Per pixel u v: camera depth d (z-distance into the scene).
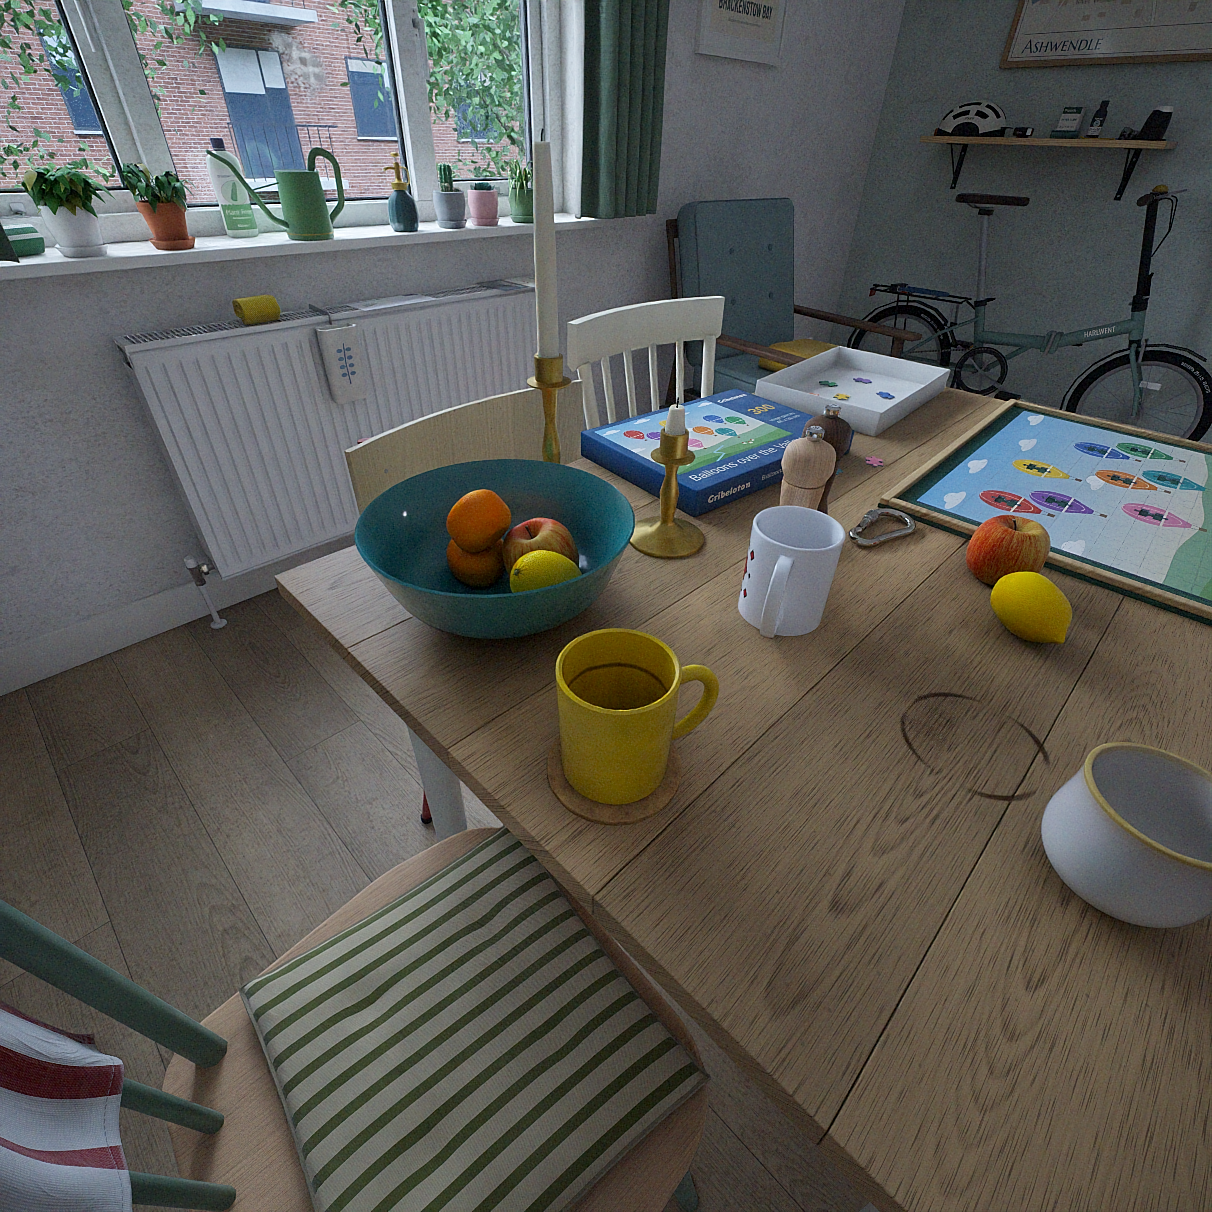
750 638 0.587
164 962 1.043
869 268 3.393
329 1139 0.495
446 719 0.497
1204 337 2.600
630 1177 0.505
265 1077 0.552
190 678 1.578
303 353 1.554
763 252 2.416
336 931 0.654
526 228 1.927
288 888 1.149
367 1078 0.523
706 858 0.406
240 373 1.473
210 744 1.412
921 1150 0.291
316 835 1.237
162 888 1.144
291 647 1.681
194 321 1.474
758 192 2.688
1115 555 0.707
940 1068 0.317
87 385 1.387
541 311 0.620
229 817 1.264
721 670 0.551
